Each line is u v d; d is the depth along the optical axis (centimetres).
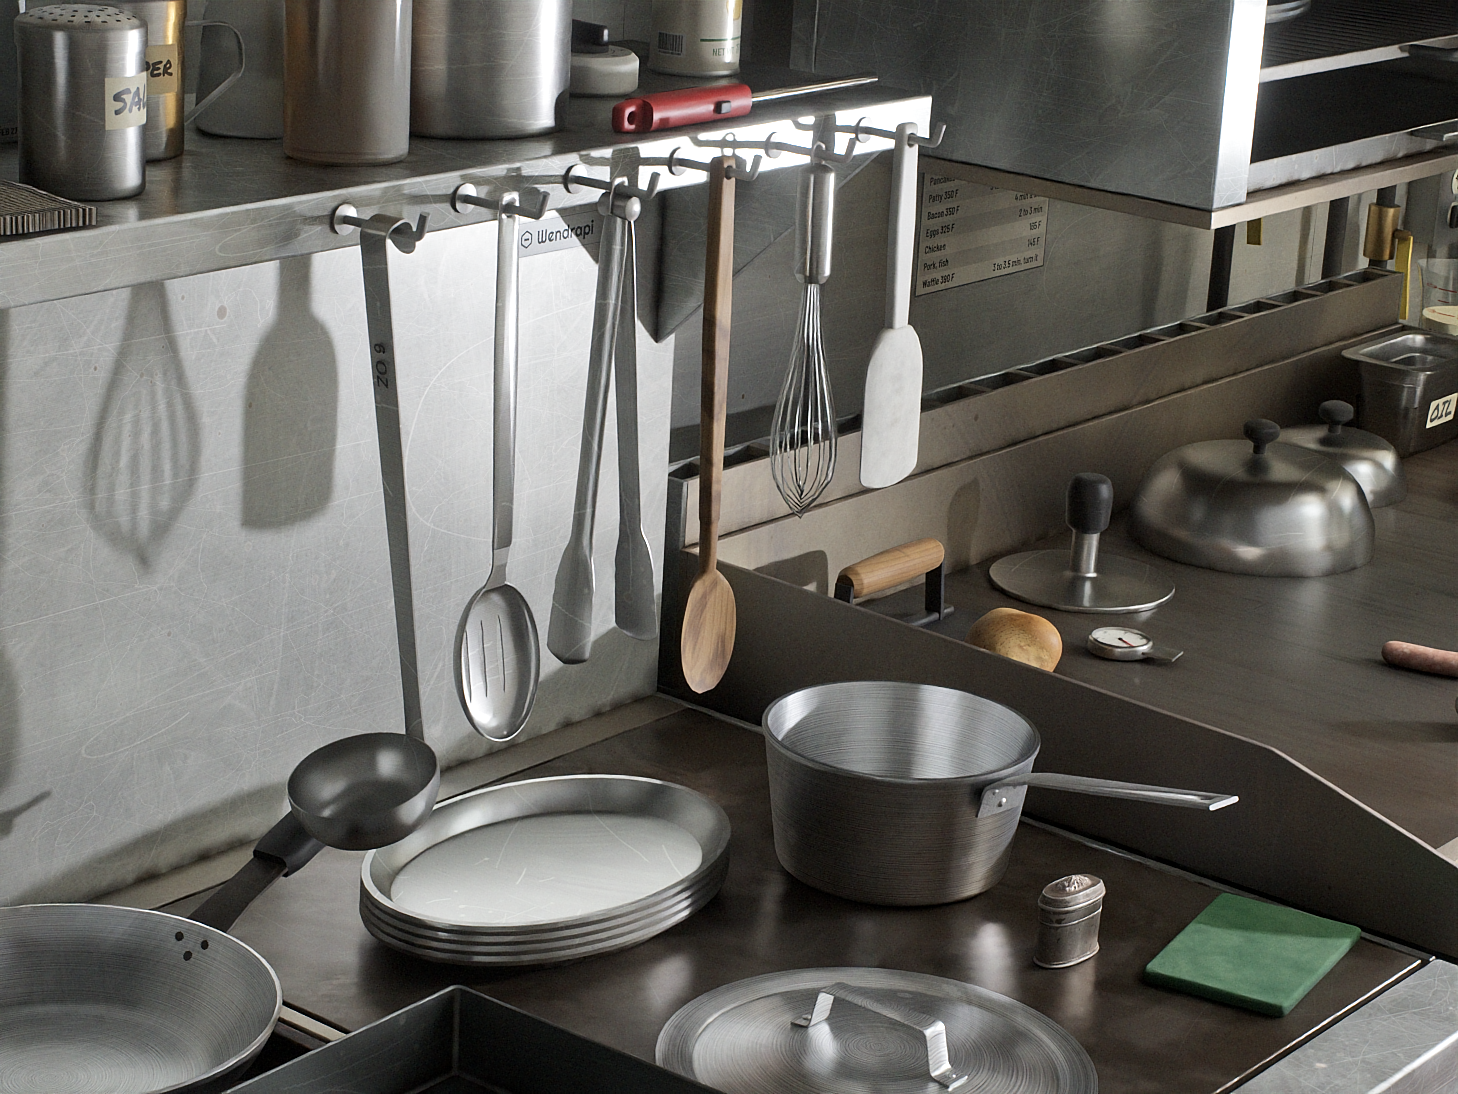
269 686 213.2
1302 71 240.4
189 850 210.9
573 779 218.6
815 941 204.8
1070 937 202.6
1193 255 331.6
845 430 270.6
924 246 292.0
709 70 220.5
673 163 198.4
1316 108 277.7
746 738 238.9
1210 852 224.0
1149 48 231.9
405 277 214.1
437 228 183.3
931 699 223.2
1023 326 308.8
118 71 167.9
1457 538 299.8
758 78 221.4
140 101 169.9
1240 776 221.1
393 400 177.5
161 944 190.1
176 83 180.6
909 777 224.4
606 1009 193.6
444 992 181.7
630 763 232.7
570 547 194.6
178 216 167.6
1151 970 201.4
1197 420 309.7
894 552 257.6
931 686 223.1
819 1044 187.3
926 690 223.2
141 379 197.6
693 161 198.1
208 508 204.8
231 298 202.0
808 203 204.2
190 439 202.1
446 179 182.9
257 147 186.8
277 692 213.9
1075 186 238.5
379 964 197.8
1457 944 212.8
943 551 262.2
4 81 182.6
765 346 276.5
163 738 206.5
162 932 190.2
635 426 195.3
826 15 249.9
